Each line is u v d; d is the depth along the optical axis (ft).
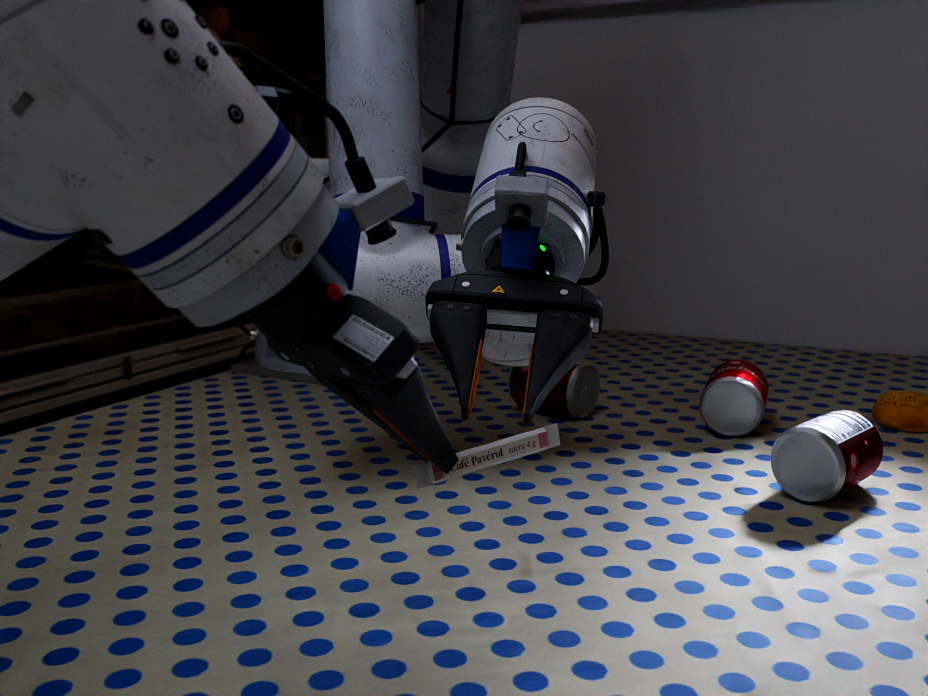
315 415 3.443
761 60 4.550
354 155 1.519
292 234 1.331
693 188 4.821
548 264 2.135
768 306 4.750
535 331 1.995
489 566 2.148
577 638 1.821
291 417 3.417
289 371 3.974
